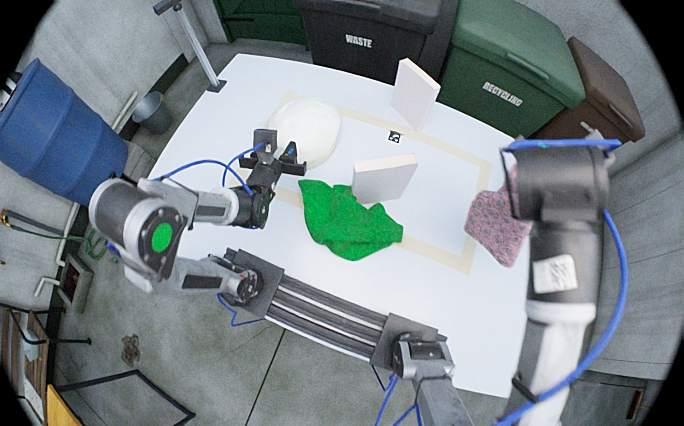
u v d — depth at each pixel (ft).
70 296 4.222
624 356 2.712
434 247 2.094
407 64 1.882
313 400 4.036
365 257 2.082
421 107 2.095
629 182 3.873
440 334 1.814
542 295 0.420
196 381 4.084
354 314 1.870
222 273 1.253
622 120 1.975
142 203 0.595
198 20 5.678
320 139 2.079
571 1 1.979
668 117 1.957
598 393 3.538
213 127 2.463
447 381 1.059
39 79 1.616
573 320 0.354
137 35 4.092
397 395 4.034
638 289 2.980
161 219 0.619
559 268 0.393
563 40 2.146
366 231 2.004
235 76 2.673
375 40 2.837
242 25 5.865
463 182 2.251
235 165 2.325
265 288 1.895
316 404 4.014
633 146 3.392
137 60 4.563
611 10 1.492
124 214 0.563
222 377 4.131
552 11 2.431
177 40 5.443
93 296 4.487
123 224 0.558
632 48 1.717
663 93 1.724
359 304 1.984
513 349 1.827
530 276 0.472
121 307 4.445
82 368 3.933
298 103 2.170
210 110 2.534
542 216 0.442
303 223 2.164
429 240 2.111
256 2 4.950
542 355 0.394
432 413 0.858
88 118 2.979
